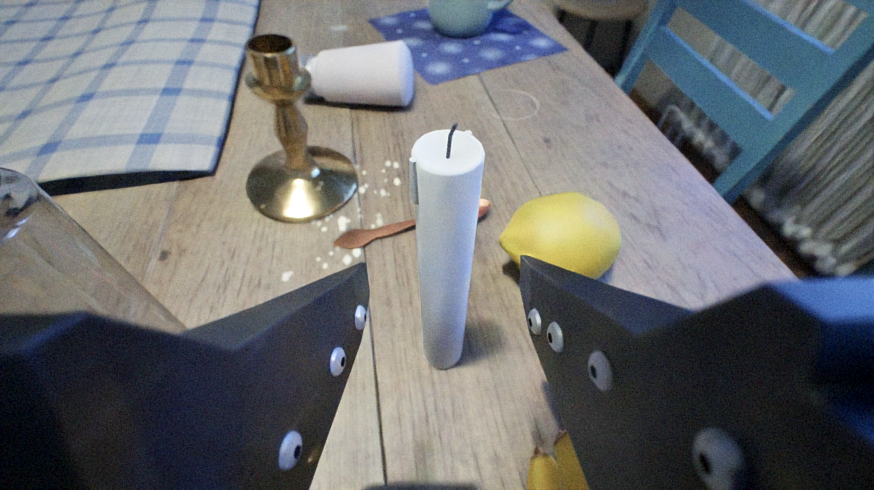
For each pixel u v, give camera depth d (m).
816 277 1.097
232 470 0.055
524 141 0.357
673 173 0.330
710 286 0.258
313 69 0.365
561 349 0.079
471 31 0.477
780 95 1.061
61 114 0.340
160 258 0.270
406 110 0.387
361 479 0.187
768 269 0.267
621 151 0.348
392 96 0.364
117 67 0.385
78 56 0.424
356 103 0.388
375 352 0.228
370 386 0.215
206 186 0.316
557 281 0.080
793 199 1.027
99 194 0.309
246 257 0.271
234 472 0.055
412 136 0.360
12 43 0.455
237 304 0.247
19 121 0.348
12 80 0.402
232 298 0.250
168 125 0.336
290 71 0.234
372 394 0.213
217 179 0.321
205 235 0.283
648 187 0.319
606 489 0.066
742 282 0.261
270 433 0.063
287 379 0.068
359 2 0.561
